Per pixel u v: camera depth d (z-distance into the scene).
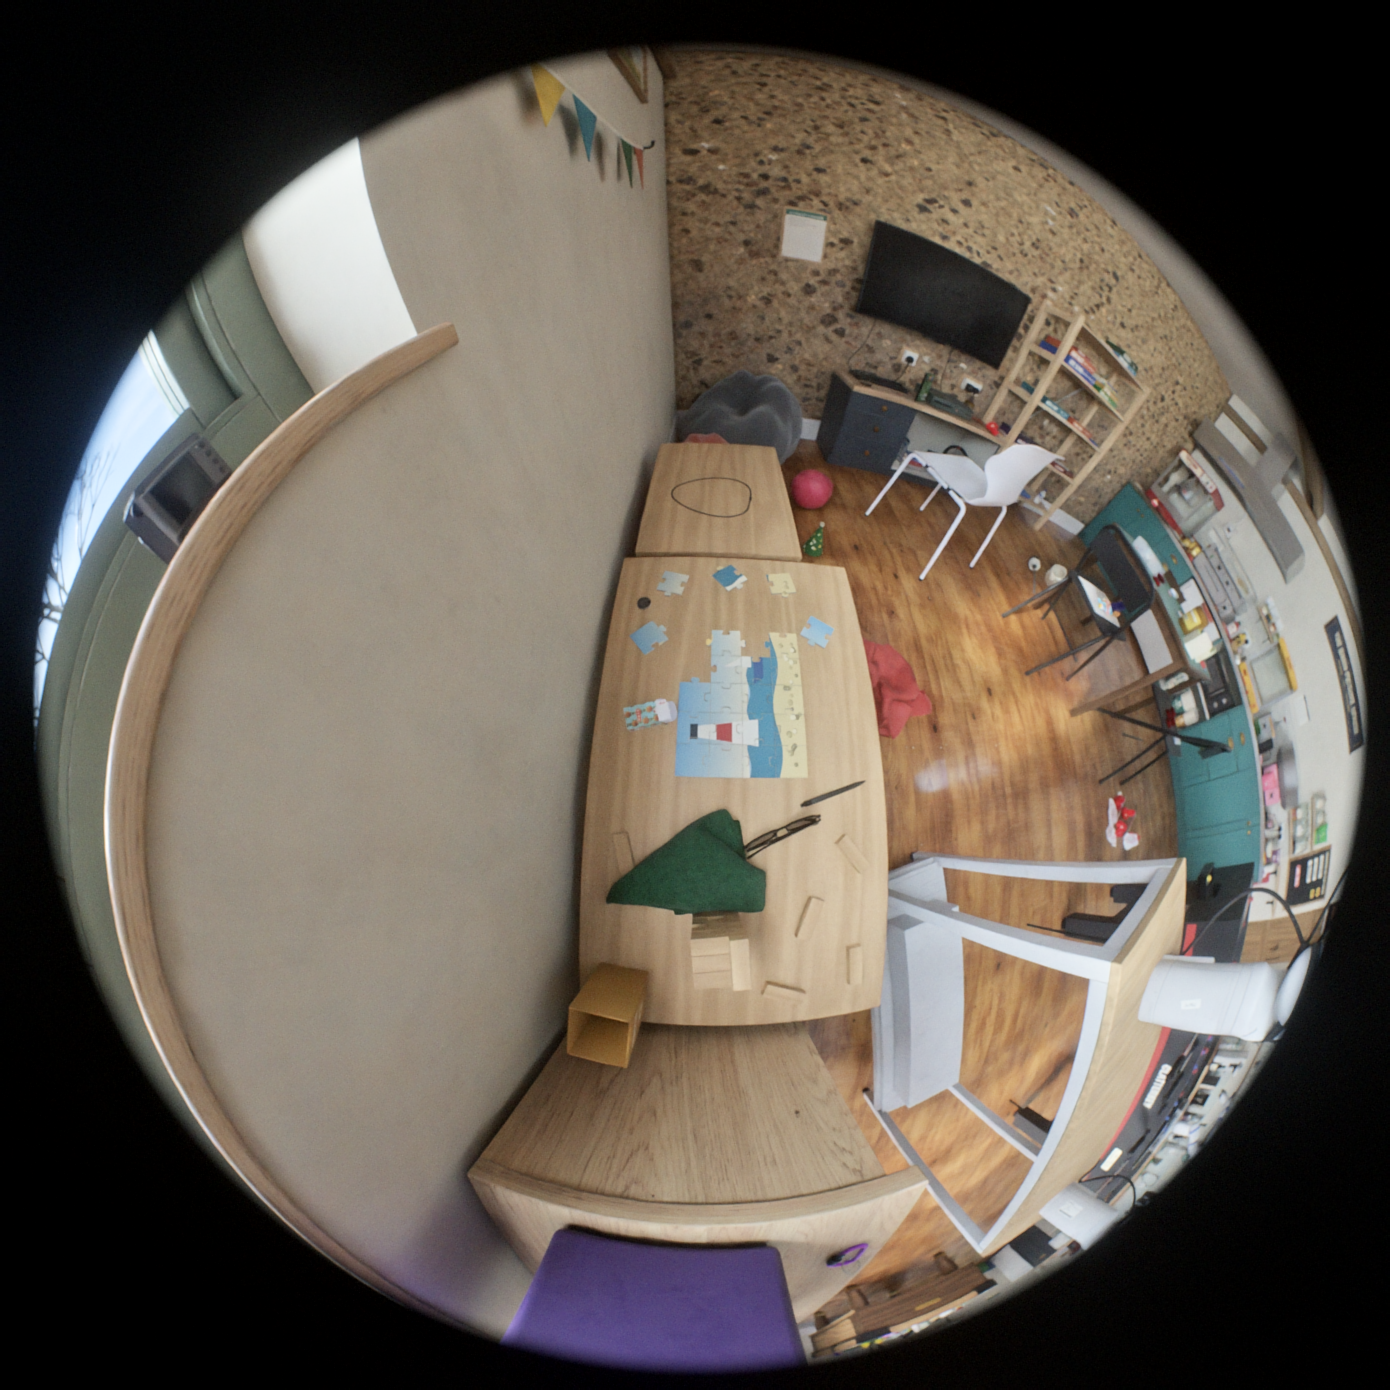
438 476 0.181
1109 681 1.132
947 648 1.161
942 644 1.167
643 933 0.450
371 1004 0.098
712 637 0.627
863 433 1.335
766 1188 0.091
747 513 0.766
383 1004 0.108
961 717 1.055
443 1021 0.157
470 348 0.146
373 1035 0.085
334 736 0.125
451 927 0.210
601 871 0.485
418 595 0.193
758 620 0.646
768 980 0.420
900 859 0.889
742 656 0.613
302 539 0.084
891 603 1.232
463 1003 0.191
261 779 0.071
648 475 1.031
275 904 0.061
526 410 0.270
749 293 0.863
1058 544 1.577
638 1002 0.334
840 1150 0.125
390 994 0.119
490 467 0.244
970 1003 0.667
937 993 0.530
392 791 0.173
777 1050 0.334
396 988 0.126
